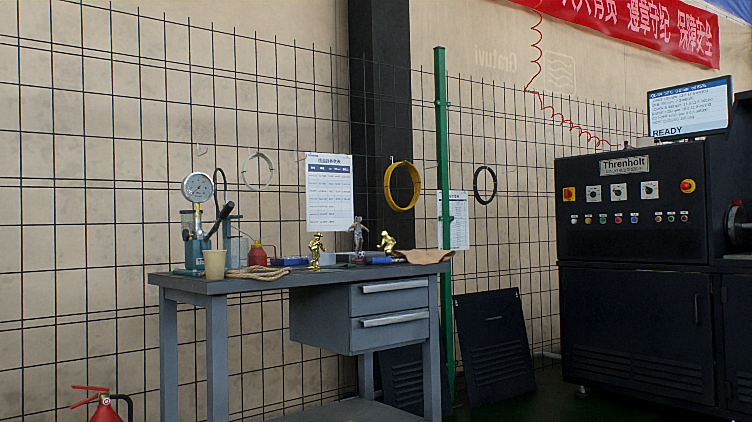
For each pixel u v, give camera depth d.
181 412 2.700
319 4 3.238
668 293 2.812
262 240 2.981
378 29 3.016
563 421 2.846
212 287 1.717
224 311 1.779
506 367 3.281
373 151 3.191
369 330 2.116
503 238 4.141
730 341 2.603
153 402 2.624
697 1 6.179
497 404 3.134
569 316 3.236
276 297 3.019
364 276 2.061
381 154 2.889
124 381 2.552
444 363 3.021
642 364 2.912
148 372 2.615
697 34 5.936
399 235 3.057
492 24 4.136
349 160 2.764
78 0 2.484
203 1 2.823
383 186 3.001
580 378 3.210
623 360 2.990
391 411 2.442
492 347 3.244
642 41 5.269
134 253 2.592
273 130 3.038
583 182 3.163
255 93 2.982
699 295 2.691
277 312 3.020
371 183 3.207
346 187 2.748
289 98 3.105
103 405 1.945
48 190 2.396
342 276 2.003
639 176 2.919
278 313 3.023
